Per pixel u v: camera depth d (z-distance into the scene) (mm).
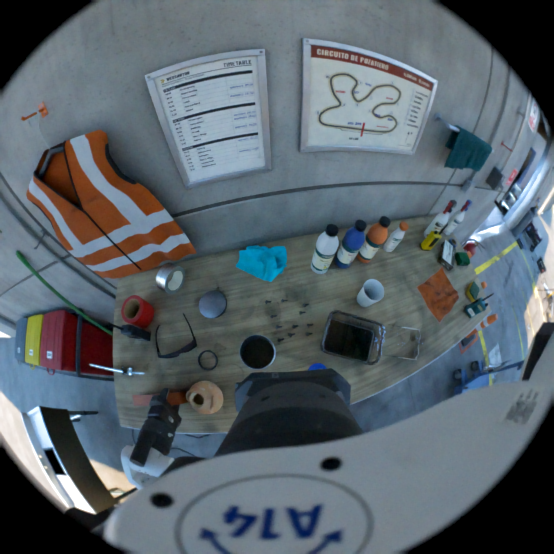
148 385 533
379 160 517
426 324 576
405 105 327
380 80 273
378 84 284
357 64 243
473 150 353
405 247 750
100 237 464
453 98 252
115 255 553
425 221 824
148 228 498
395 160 518
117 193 374
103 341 1120
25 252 403
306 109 353
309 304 659
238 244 774
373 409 1076
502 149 353
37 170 211
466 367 1046
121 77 184
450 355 1154
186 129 348
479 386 781
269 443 57
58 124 181
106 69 148
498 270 1475
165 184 465
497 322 1153
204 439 1041
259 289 697
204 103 305
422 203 748
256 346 574
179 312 668
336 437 56
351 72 265
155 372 558
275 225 722
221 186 523
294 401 90
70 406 1005
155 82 227
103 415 1044
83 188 318
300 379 172
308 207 670
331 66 256
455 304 592
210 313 651
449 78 190
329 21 150
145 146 352
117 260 580
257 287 702
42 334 700
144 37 124
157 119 307
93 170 296
